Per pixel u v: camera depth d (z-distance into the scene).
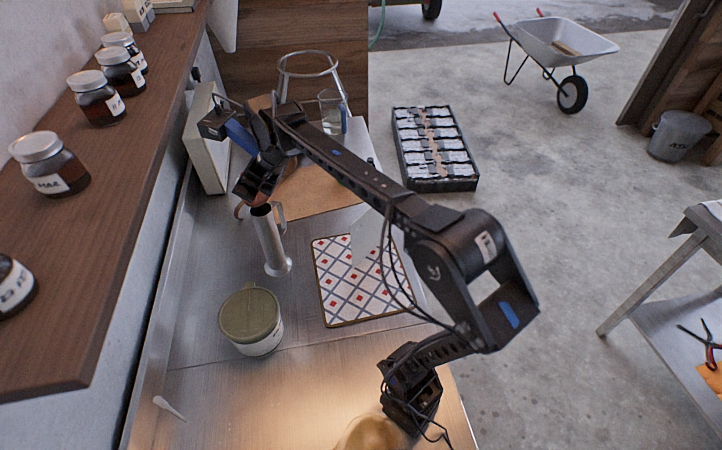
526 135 3.062
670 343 1.571
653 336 1.593
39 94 0.609
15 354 0.328
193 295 0.970
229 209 1.195
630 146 2.956
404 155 2.638
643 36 4.607
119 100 0.586
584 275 2.081
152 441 0.730
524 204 2.484
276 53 1.980
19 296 0.348
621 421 1.559
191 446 0.729
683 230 1.378
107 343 0.693
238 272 1.021
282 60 1.739
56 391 0.320
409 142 2.753
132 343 0.777
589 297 1.981
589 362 1.735
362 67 2.131
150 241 0.923
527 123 3.191
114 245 0.416
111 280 0.385
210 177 1.182
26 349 0.331
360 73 2.156
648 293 1.519
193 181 1.201
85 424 0.605
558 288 2.020
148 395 0.740
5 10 0.563
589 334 1.833
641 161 2.819
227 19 1.352
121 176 0.500
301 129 0.559
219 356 0.856
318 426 0.754
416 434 0.714
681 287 2.027
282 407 0.779
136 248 0.847
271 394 0.798
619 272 2.096
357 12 1.913
